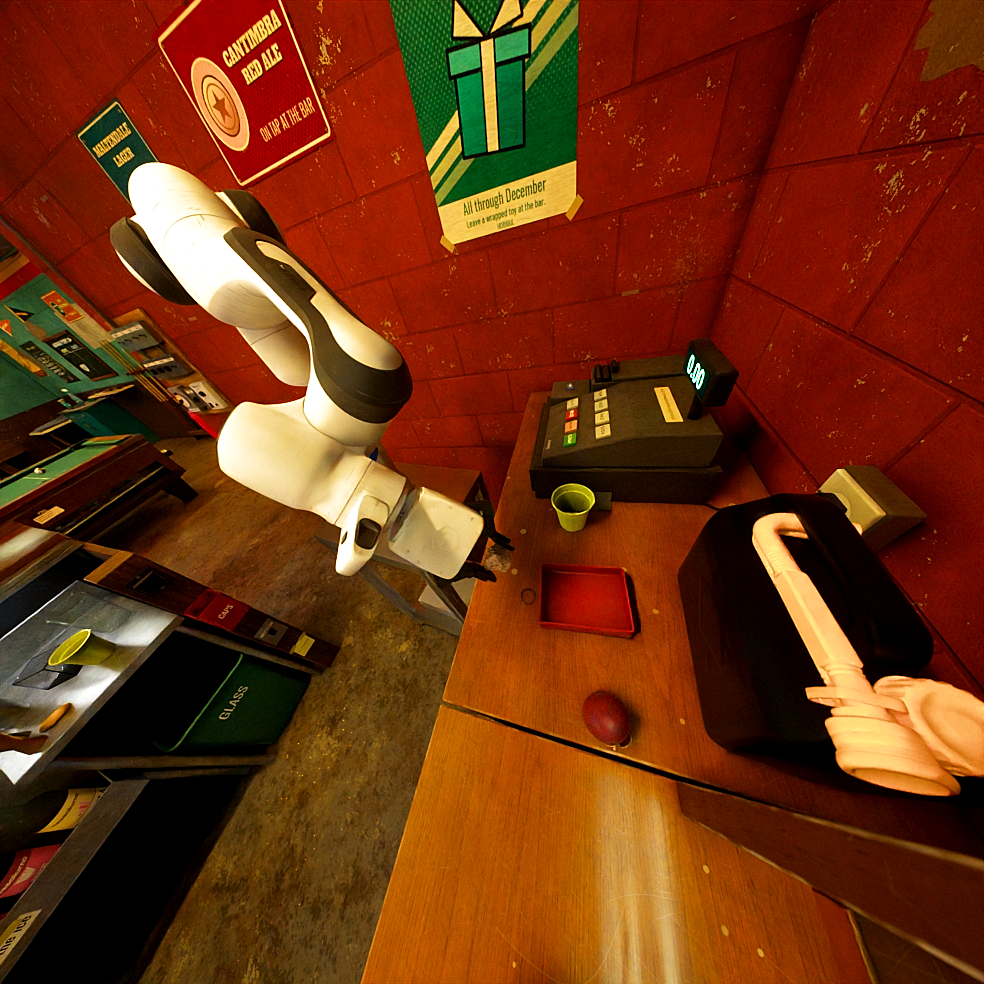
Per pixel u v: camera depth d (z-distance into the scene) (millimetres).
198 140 839
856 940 121
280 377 557
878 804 292
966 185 291
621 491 628
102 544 2827
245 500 2818
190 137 839
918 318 333
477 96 656
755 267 658
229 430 236
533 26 572
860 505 338
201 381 1620
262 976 803
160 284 372
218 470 3509
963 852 262
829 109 462
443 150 735
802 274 515
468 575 384
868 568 234
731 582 326
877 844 114
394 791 1033
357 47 645
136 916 940
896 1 359
